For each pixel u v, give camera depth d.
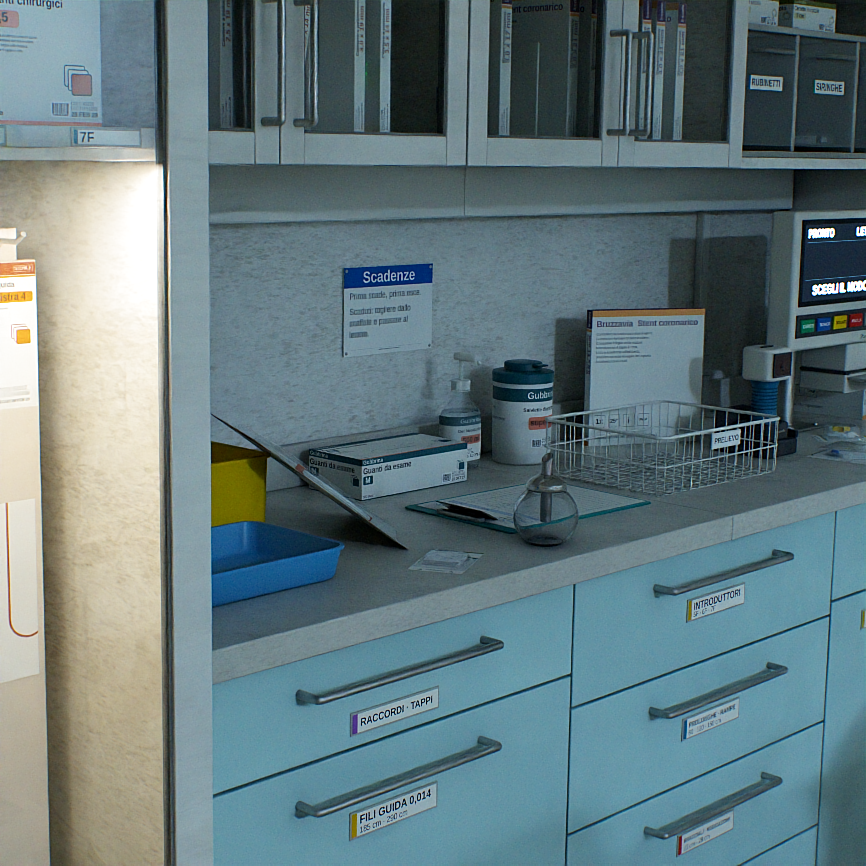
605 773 2.398
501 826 2.238
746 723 2.663
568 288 3.144
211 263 2.517
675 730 2.516
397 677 1.993
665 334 3.099
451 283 2.908
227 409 2.576
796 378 3.541
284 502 2.555
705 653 2.550
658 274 3.347
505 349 3.035
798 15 3.051
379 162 2.220
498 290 3.000
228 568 2.142
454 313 2.923
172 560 1.669
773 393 3.005
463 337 2.948
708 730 2.581
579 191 3.048
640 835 2.484
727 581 2.569
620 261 3.250
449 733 2.136
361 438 2.765
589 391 3.066
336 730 1.985
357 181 2.642
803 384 3.355
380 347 2.795
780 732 2.745
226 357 2.561
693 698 2.541
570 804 2.346
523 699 2.238
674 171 3.252
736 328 3.576
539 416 2.877
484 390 3.007
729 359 3.572
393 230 2.788
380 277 2.774
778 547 2.666
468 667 2.147
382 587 2.068
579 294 3.171
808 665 2.784
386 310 2.794
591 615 2.325
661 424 3.127
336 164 2.165
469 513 2.444
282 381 2.651
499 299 3.005
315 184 2.578
